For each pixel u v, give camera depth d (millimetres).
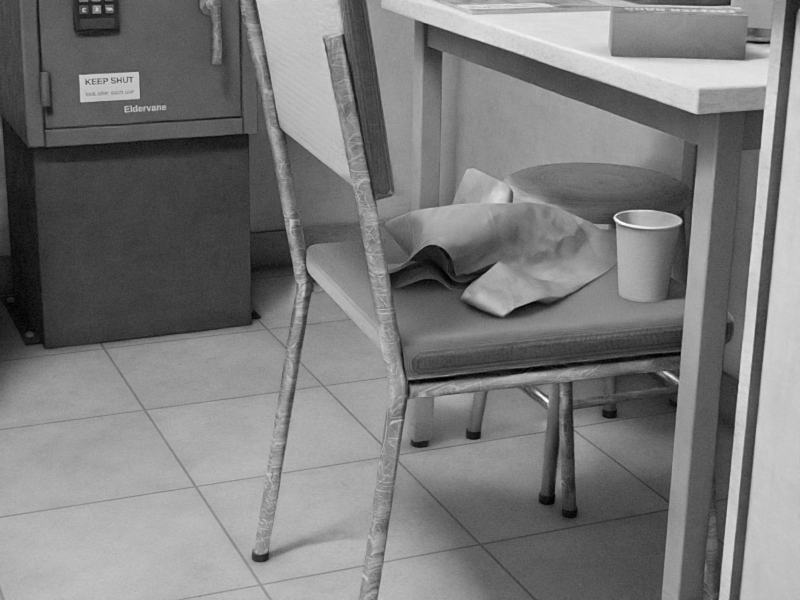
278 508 2268
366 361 2870
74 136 2776
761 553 1549
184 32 2800
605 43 1811
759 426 1528
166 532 2188
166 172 2890
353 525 2219
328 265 1900
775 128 1457
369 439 2519
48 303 2877
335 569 2091
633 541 2185
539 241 1852
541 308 1739
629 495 2330
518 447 2497
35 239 2862
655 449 2498
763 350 1533
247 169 2952
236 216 2972
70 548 2137
